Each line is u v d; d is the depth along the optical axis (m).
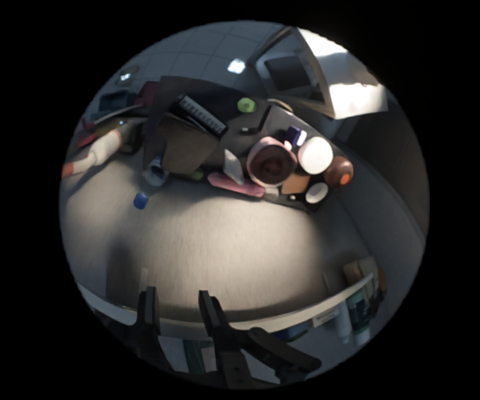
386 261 0.545
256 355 0.052
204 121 0.269
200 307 0.089
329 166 0.432
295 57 0.510
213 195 0.482
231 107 0.315
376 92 0.206
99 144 0.206
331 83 0.245
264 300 0.284
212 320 0.066
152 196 0.363
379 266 0.545
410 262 0.317
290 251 0.439
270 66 0.590
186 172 0.308
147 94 0.719
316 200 0.579
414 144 0.307
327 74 0.222
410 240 0.376
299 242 0.489
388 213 0.627
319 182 0.505
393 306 0.284
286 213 0.590
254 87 0.887
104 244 0.194
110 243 0.206
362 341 0.123
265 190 0.486
